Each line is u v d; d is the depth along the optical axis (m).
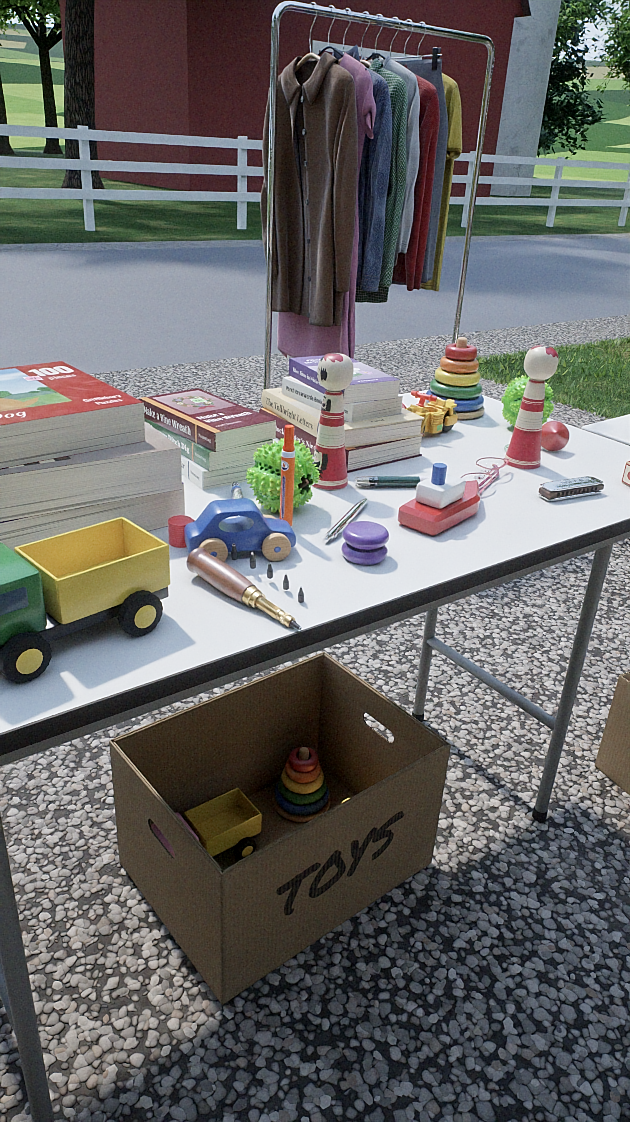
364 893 1.357
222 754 1.491
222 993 1.198
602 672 2.057
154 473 0.923
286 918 1.227
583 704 1.932
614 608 2.359
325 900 1.281
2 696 0.669
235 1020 1.191
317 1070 1.133
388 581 0.884
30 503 0.856
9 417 0.847
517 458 1.225
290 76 2.560
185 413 1.122
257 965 1.228
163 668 0.717
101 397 0.929
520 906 1.400
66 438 0.877
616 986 1.274
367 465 1.197
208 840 1.384
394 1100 1.103
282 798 1.546
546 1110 1.102
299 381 1.265
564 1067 1.155
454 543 0.980
